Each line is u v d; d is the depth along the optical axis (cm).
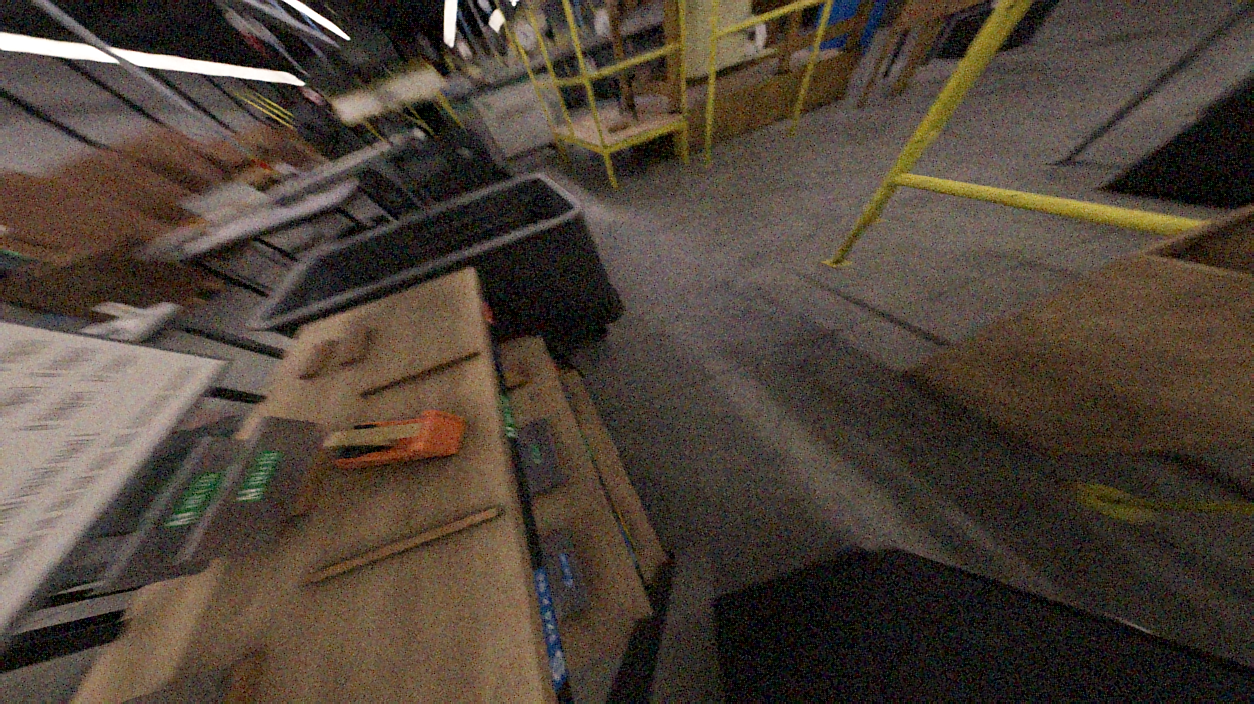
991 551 64.5
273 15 271.3
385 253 115.2
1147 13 249.9
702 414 102.5
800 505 78.3
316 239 430.4
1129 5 273.6
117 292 311.3
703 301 141.4
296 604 25.2
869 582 52.8
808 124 267.1
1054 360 60.8
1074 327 55.5
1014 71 235.6
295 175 578.0
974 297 107.5
